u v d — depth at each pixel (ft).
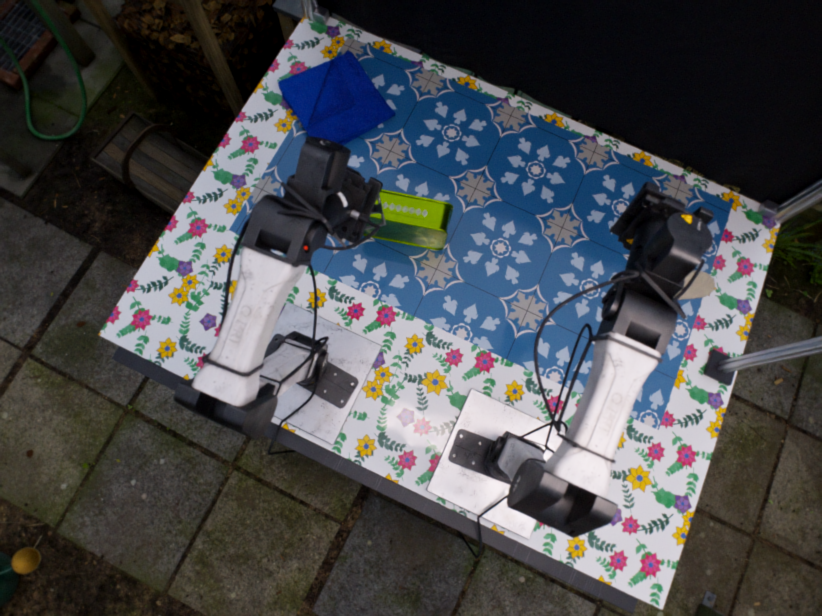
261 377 2.304
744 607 5.711
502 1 3.307
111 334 3.438
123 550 5.573
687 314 3.652
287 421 3.321
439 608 5.582
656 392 3.506
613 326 1.946
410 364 3.480
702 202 3.874
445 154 3.871
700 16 2.826
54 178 6.586
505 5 3.321
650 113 3.628
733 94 3.198
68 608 5.416
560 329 3.583
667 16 2.919
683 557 5.816
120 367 6.049
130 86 6.958
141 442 5.863
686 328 3.626
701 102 3.346
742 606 5.712
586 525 1.904
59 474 5.731
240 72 5.887
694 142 3.712
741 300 3.699
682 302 3.672
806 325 6.567
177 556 5.589
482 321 3.572
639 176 3.902
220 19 5.648
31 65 6.851
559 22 3.282
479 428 3.365
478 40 3.732
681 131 3.645
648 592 3.197
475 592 5.637
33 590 5.441
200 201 3.696
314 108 3.765
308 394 3.368
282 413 3.332
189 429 5.922
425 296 3.597
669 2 2.840
